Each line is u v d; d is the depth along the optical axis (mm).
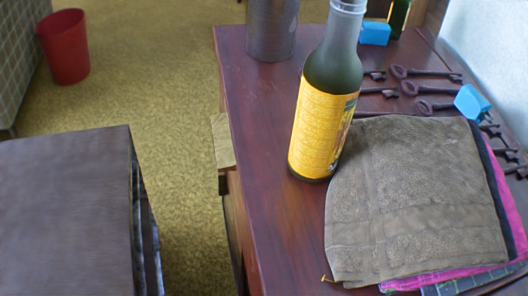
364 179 380
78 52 1476
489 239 306
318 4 2280
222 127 475
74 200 657
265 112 490
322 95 327
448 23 686
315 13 2184
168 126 1432
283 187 410
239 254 704
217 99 1563
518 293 325
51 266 553
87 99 1504
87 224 625
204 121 1467
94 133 782
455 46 678
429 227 317
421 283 314
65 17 1512
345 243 350
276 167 428
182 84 1614
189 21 2004
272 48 549
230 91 513
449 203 333
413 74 580
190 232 1129
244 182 410
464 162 371
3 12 1079
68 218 627
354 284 330
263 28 526
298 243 363
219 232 1140
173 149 1355
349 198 381
